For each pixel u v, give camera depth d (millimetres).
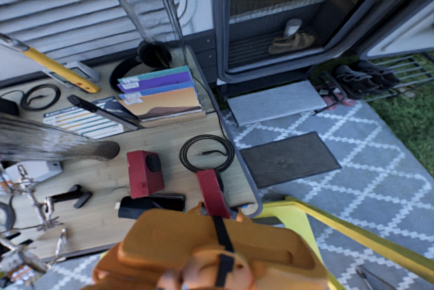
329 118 983
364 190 836
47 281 842
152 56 340
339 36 583
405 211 788
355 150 906
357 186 845
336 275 733
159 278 105
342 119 973
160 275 108
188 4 323
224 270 110
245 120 793
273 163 924
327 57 649
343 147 919
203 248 117
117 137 323
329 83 1070
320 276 105
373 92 751
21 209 293
